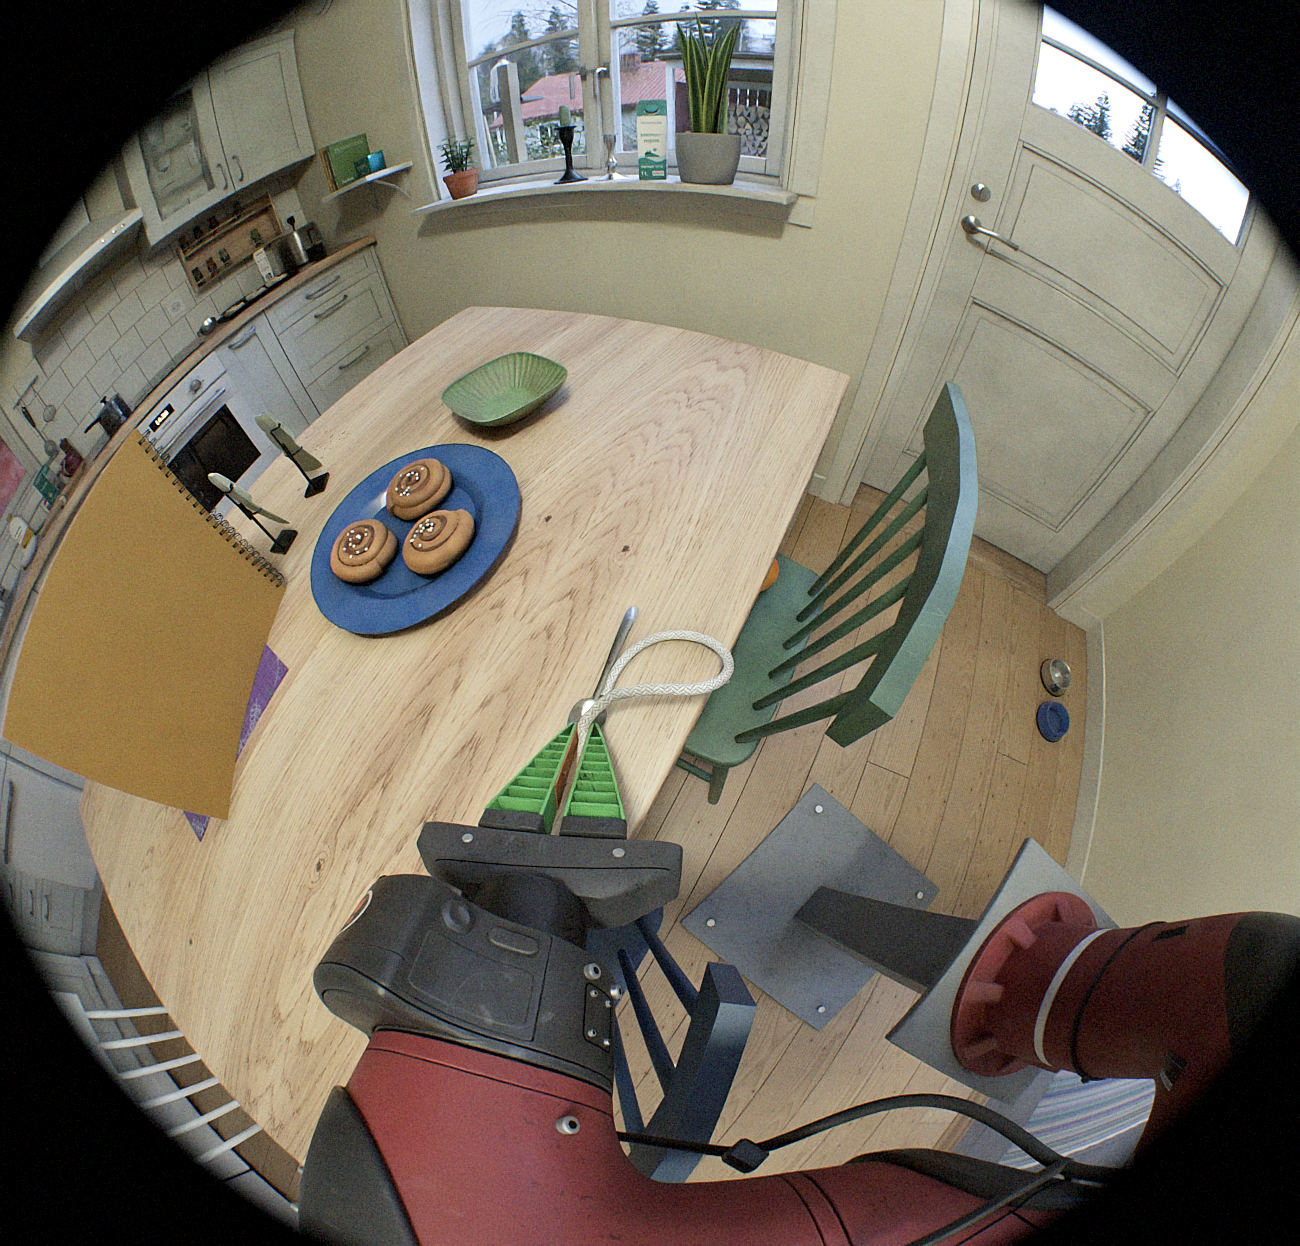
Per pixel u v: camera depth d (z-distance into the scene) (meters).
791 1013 0.744
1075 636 1.206
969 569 1.338
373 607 0.401
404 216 1.007
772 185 0.722
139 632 0.209
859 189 0.599
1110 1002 0.106
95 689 0.149
